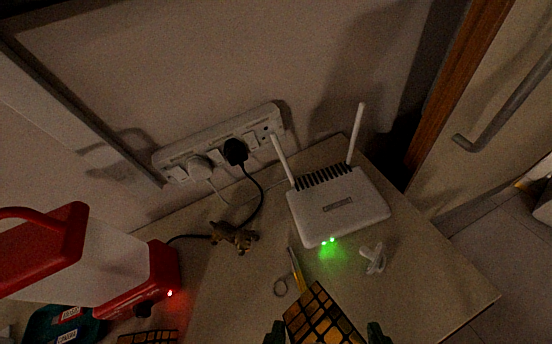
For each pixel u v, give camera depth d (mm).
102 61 250
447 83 343
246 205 453
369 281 337
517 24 274
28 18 205
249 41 306
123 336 291
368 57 424
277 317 326
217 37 285
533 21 282
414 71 517
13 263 208
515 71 354
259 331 319
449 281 322
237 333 321
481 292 308
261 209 442
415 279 329
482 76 327
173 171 347
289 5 298
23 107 233
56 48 226
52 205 340
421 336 289
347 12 342
